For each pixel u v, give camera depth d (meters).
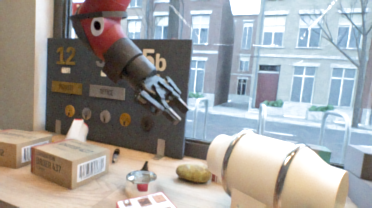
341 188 0.352
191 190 0.536
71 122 0.917
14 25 0.963
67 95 0.917
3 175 0.523
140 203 0.403
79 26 0.452
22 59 0.957
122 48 0.456
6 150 0.564
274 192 0.322
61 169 0.496
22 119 0.979
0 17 0.993
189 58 0.720
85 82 0.879
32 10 0.919
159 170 0.644
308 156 0.335
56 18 0.986
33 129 0.959
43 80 0.980
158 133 0.776
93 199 0.455
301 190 0.309
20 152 0.569
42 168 0.529
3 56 1.001
